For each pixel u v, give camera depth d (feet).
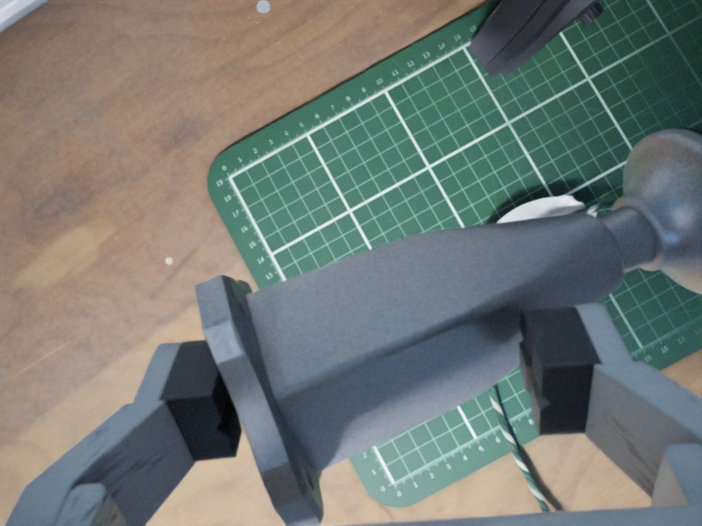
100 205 1.108
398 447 1.031
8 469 1.083
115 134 1.116
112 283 1.096
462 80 1.071
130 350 1.085
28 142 1.126
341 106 1.081
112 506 0.291
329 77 1.098
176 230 1.096
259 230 1.074
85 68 1.130
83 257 1.103
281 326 0.378
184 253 1.092
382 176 1.067
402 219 1.059
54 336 1.096
